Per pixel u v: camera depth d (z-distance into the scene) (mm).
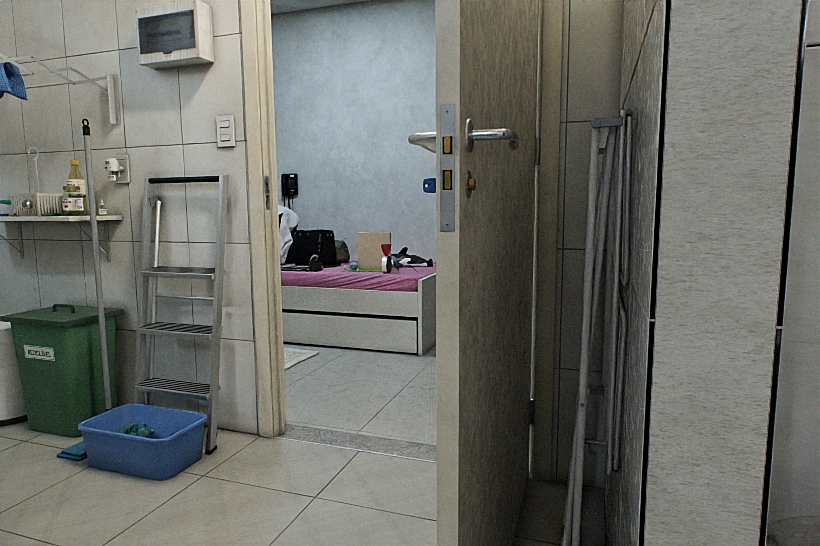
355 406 2509
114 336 2315
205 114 2099
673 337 632
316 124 4470
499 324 1113
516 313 1371
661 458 653
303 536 1518
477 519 948
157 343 2323
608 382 1152
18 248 2538
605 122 953
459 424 786
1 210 2545
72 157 2357
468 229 801
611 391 1007
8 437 2197
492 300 1022
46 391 2192
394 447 2077
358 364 3184
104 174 2307
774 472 1008
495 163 1004
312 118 4476
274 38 4503
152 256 2274
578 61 1630
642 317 722
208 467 1928
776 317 595
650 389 648
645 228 718
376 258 3720
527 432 1737
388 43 4182
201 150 2126
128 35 2176
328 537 1513
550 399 1772
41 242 2482
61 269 2461
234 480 1835
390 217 4352
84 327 2171
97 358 2241
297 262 4084
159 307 2295
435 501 1694
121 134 2249
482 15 847
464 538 847
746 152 585
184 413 2044
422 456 2000
